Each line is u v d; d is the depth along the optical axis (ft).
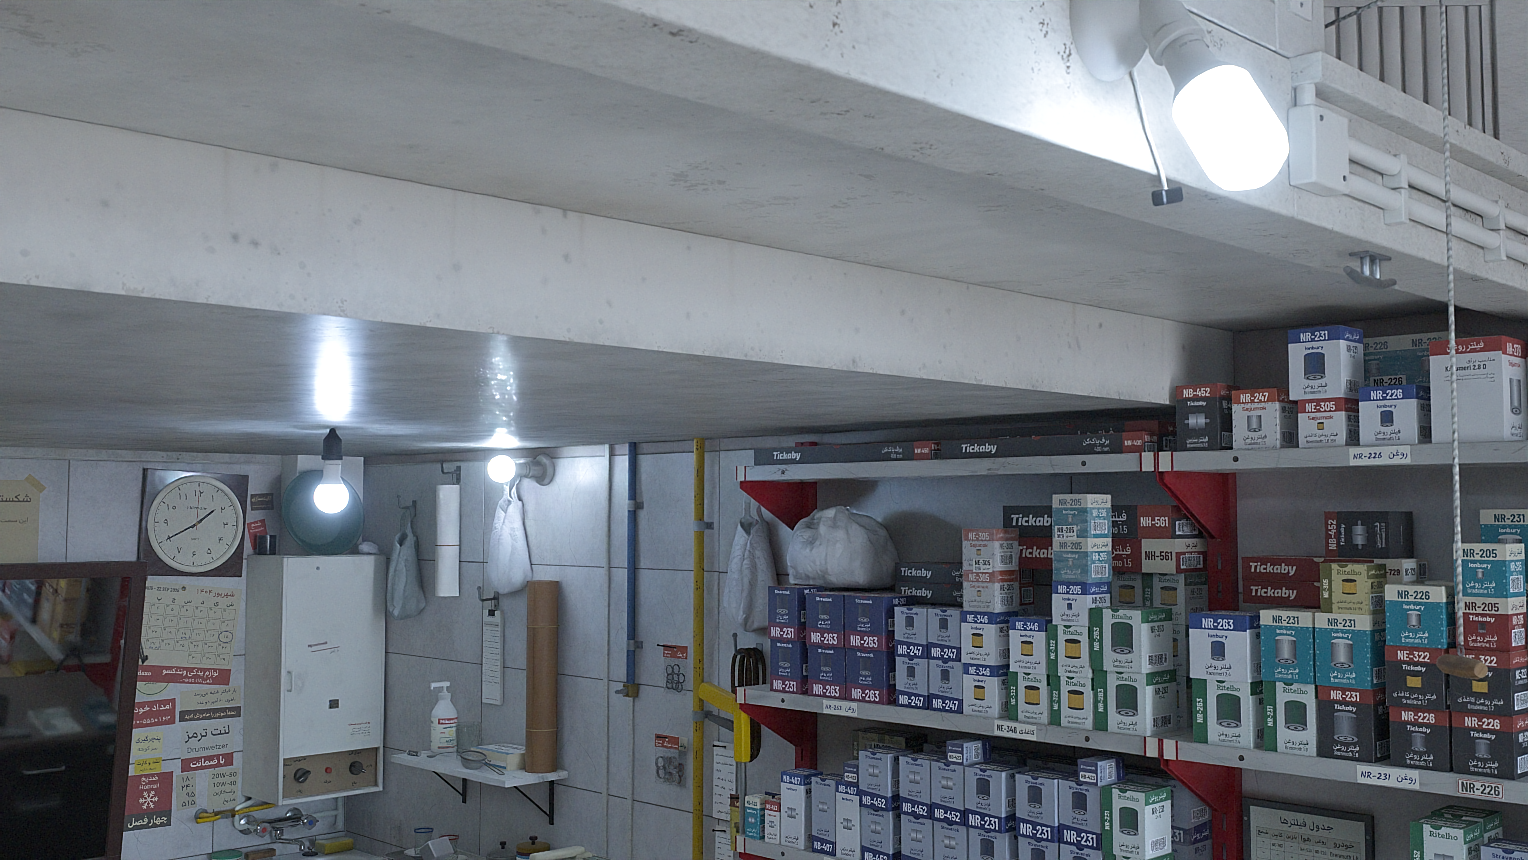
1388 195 5.153
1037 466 8.552
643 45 3.035
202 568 14.269
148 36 3.288
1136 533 8.466
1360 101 4.980
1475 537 7.536
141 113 3.919
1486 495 7.507
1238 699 7.626
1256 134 3.580
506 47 3.049
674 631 11.866
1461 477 7.598
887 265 6.295
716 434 11.099
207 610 14.424
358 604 14.732
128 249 4.072
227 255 4.273
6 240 3.849
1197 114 3.665
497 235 4.943
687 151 4.325
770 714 10.469
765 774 11.065
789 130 4.088
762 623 10.924
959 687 8.905
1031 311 7.121
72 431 10.778
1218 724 7.697
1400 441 7.096
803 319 5.983
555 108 3.869
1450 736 6.898
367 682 14.764
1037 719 8.495
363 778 14.794
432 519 14.470
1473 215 5.914
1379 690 7.206
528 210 5.038
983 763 8.913
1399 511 7.588
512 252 4.984
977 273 6.501
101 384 6.883
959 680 8.907
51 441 12.255
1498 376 6.792
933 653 9.050
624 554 12.355
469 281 4.857
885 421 9.544
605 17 2.864
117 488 13.884
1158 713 8.090
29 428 10.407
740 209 5.145
